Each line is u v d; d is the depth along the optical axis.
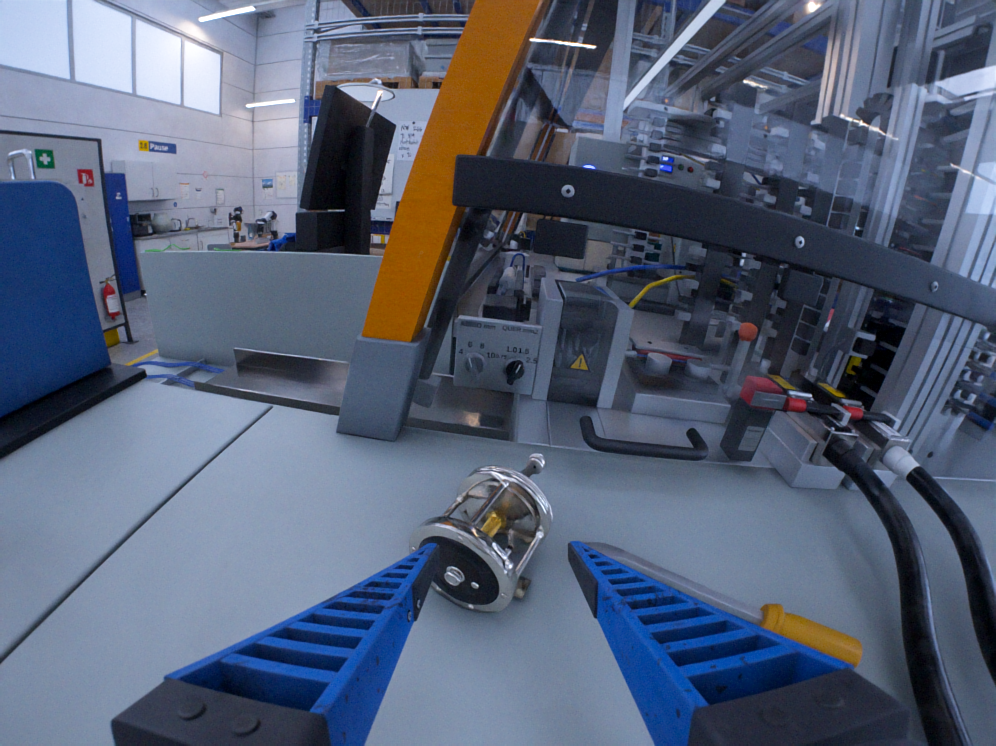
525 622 0.204
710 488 0.335
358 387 0.341
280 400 0.532
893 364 0.348
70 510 0.207
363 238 1.146
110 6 2.973
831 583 0.224
